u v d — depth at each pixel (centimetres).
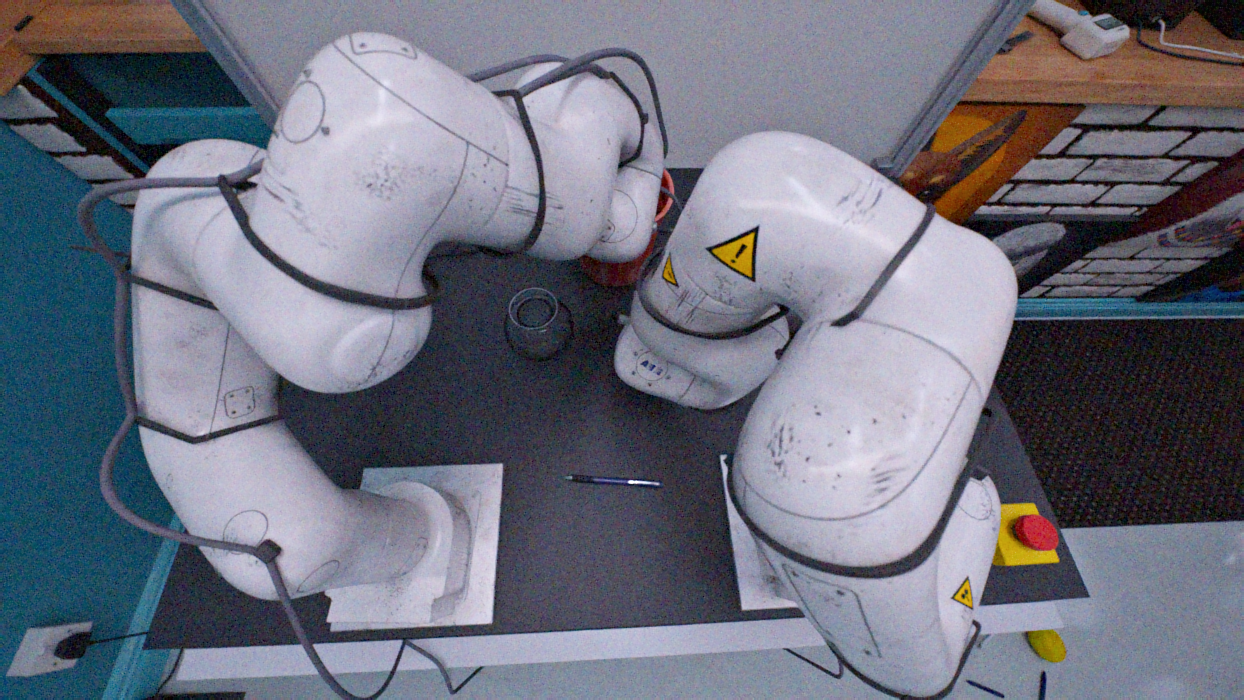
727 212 18.9
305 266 16.3
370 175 15.3
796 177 17.7
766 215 18.0
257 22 57.1
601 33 60.5
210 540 23.7
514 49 62.0
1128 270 139.9
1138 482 137.9
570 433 59.2
